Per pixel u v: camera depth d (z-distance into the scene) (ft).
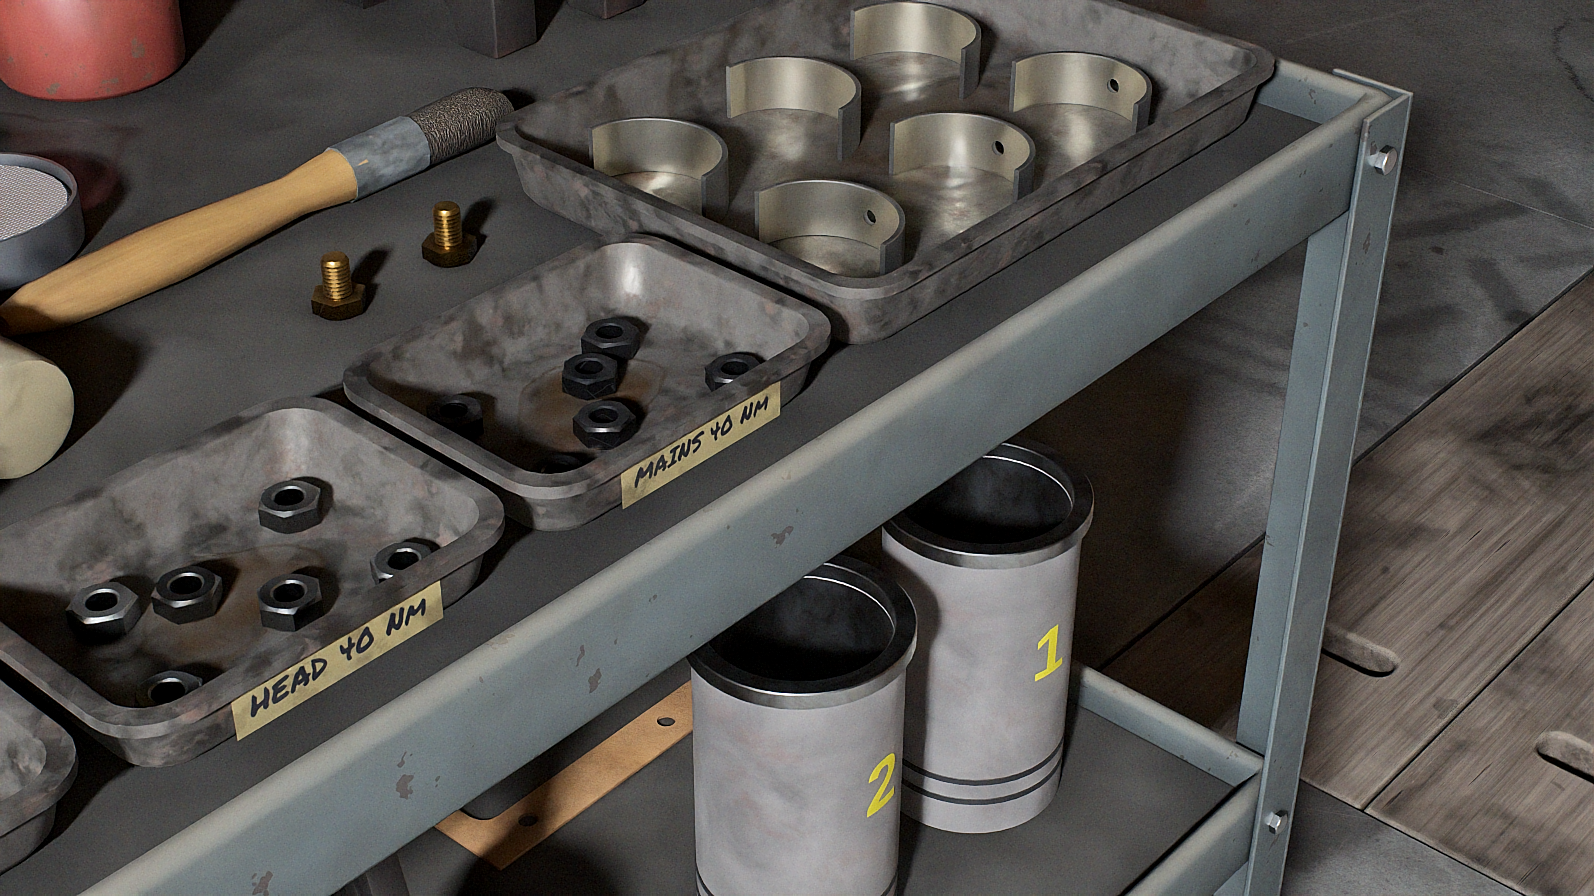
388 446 2.209
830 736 3.044
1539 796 5.905
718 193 2.724
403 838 1.976
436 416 2.338
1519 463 7.187
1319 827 5.798
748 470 2.330
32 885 1.832
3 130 2.969
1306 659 3.438
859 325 2.495
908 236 2.721
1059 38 3.157
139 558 2.169
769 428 2.396
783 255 2.504
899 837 3.539
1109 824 3.566
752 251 2.515
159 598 2.085
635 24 3.273
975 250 2.578
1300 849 5.731
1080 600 6.578
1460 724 6.139
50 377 2.287
